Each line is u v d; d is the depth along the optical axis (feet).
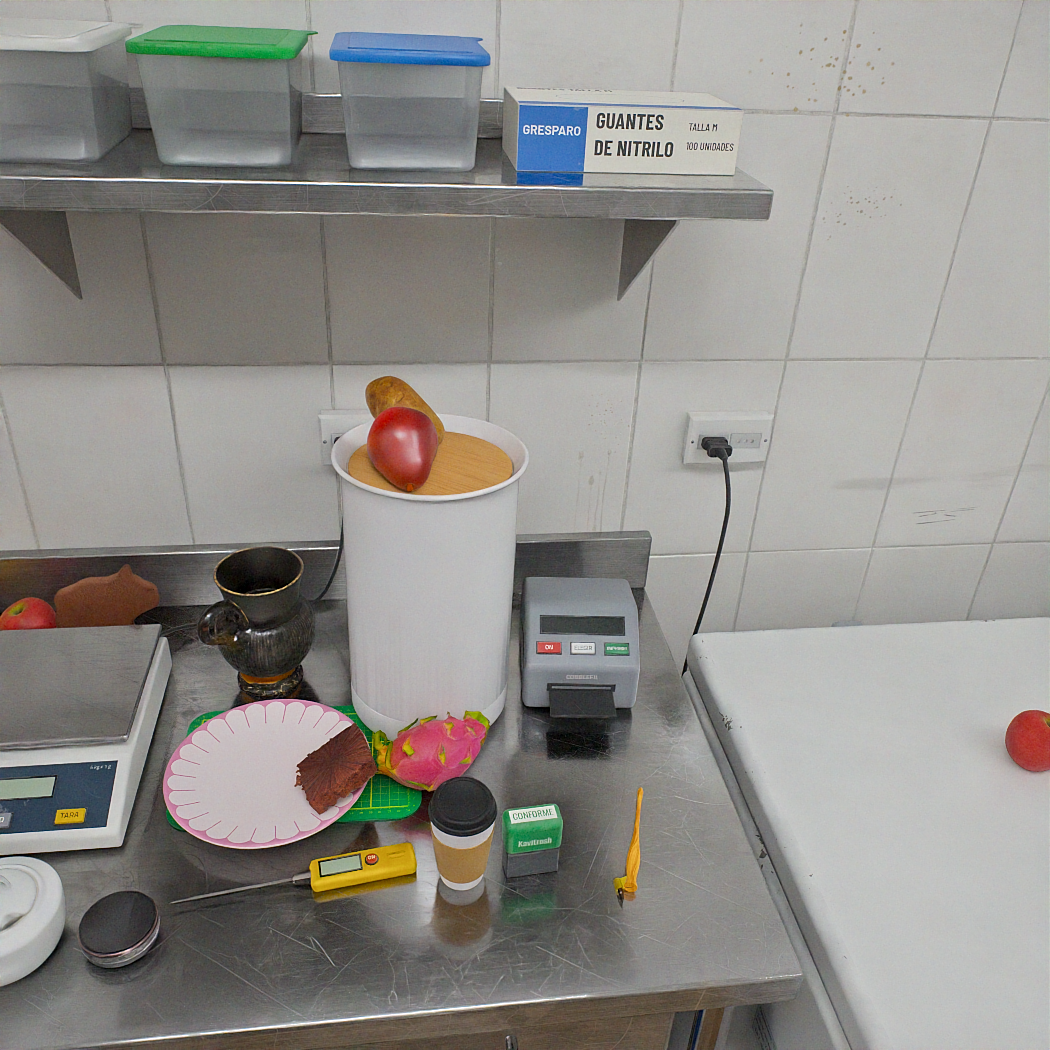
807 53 3.574
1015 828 3.517
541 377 4.111
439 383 4.062
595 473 4.397
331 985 2.833
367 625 3.426
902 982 2.964
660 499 4.517
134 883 3.101
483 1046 3.058
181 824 3.200
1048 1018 2.885
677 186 2.955
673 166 3.097
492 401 4.138
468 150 3.300
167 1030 2.695
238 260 3.690
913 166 3.850
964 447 4.595
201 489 4.172
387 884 3.143
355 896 3.098
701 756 3.711
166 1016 2.729
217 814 3.286
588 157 3.047
